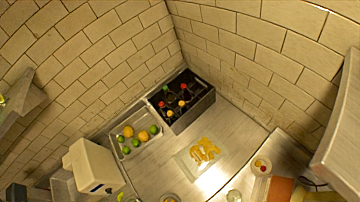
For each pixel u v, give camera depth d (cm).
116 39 56.5
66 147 67.6
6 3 23.3
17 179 51.3
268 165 47.6
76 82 54.8
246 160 53.4
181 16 59.6
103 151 66.0
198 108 68.2
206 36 54.8
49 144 59.1
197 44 64.6
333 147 8.4
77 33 45.2
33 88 40.6
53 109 53.0
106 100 69.9
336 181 6.9
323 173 8.5
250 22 33.3
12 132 42.1
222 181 51.4
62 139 63.4
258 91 48.6
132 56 66.0
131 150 73.1
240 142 59.3
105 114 74.2
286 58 30.2
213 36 51.1
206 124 70.5
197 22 53.2
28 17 30.7
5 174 44.2
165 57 78.9
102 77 62.0
